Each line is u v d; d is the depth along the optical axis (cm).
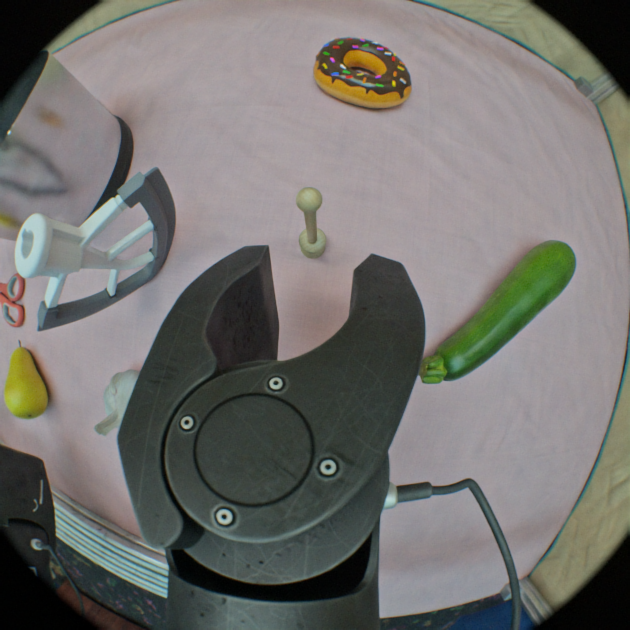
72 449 23.0
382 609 23.7
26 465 13.6
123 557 20.7
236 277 9.9
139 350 22.6
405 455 22.9
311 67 21.9
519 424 22.9
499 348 19.2
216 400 6.1
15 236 13.9
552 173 22.1
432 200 22.3
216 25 21.5
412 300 9.1
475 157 22.2
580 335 22.6
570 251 17.3
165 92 21.9
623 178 21.0
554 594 15.4
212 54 21.7
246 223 22.4
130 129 21.7
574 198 22.2
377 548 5.3
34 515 11.2
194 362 6.9
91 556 20.6
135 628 91.3
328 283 22.5
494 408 22.8
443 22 21.5
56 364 22.7
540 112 21.9
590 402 22.9
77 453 23.0
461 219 22.3
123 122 20.5
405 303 8.9
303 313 22.6
